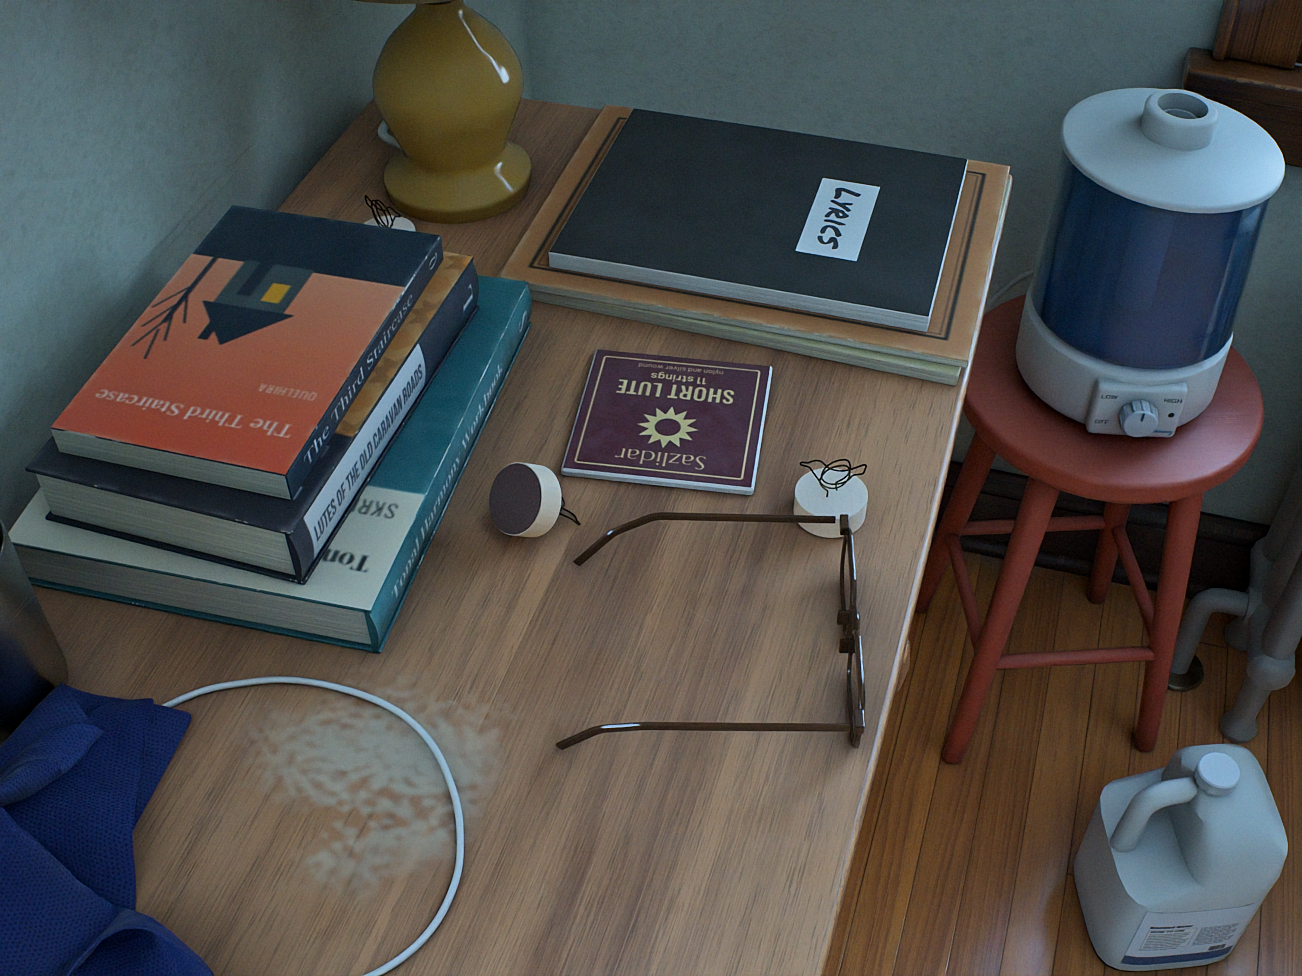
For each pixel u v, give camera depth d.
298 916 0.650
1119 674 1.677
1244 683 1.563
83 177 0.857
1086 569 1.778
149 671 0.749
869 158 1.031
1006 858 1.509
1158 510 1.703
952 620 1.739
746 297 0.934
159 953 0.629
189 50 0.935
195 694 0.735
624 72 1.523
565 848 0.674
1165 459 1.283
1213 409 1.329
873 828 1.539
